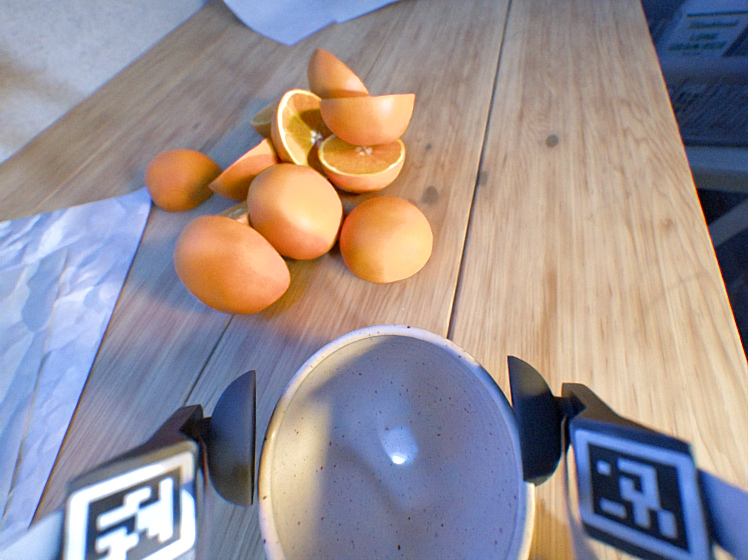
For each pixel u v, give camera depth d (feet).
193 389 0.568
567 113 0.808
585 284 0.555
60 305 0.727
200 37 1.558
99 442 0.543
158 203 0.827
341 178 0.658
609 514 0.178
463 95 0.926
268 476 0.282
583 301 0.539
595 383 0.470
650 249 0.571
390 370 0.458
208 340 0.617
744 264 2.836
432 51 1.100
